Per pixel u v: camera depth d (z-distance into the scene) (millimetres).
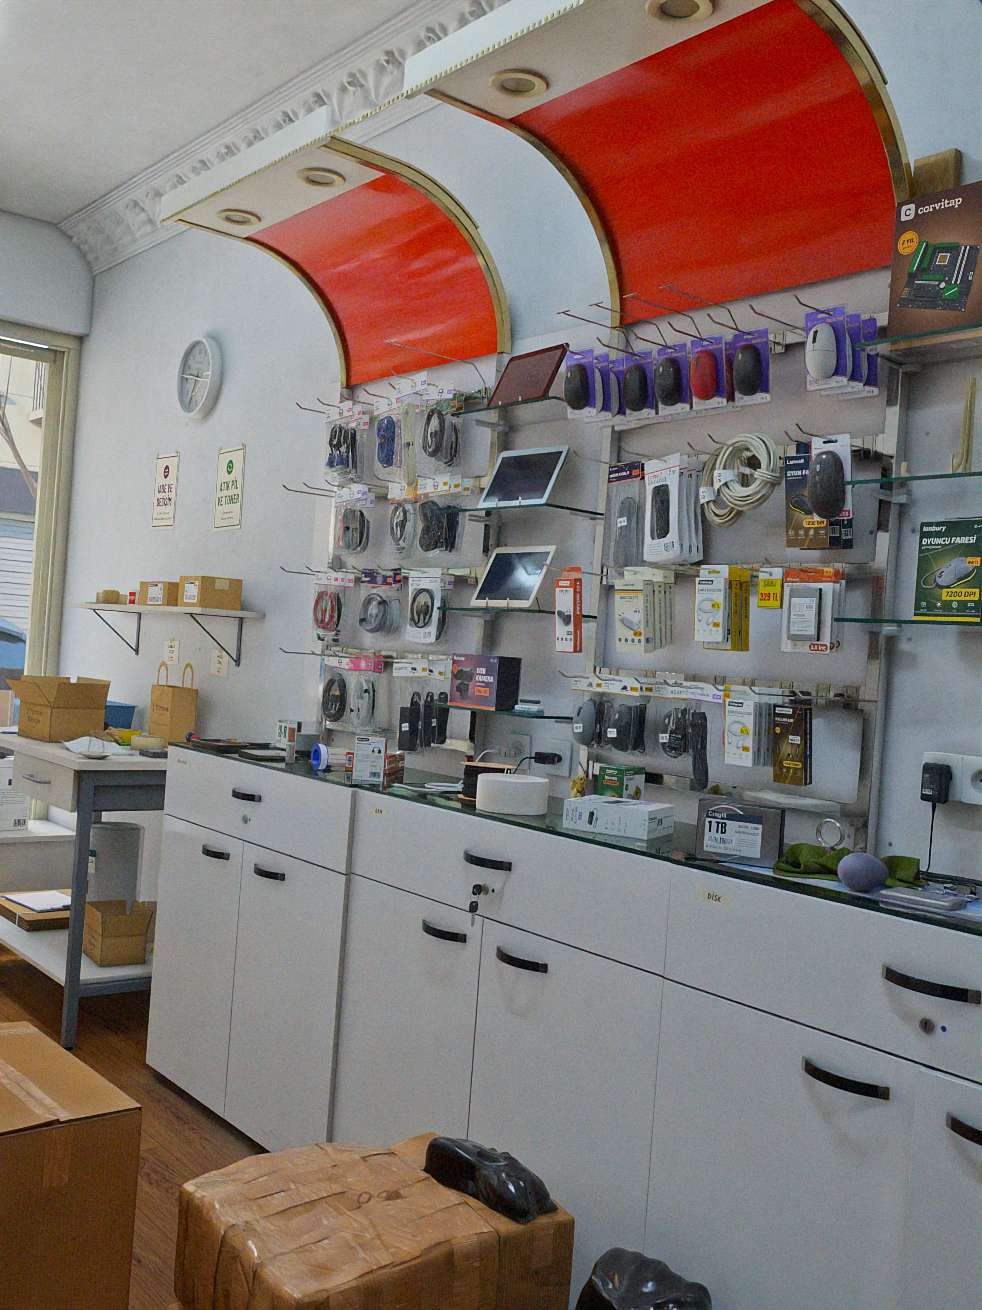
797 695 2362
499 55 2373
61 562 5669
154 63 3851
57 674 5682
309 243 3530
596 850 2293
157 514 4931
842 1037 1873
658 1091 2139
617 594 2674
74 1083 2433
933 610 2080
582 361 2743
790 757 2351
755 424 2605
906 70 2393
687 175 2622
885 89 2233
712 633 2459
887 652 2322
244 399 4419
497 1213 2172
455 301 3352
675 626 2748
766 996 1975
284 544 4143
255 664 4252
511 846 2479
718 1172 2029
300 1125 3007
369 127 3845
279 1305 1842
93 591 5404
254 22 3549
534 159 3244
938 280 2167
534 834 2428
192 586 4225
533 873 2424
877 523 2330
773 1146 1949
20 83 4065
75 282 5548
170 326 4937
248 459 4371
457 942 2595
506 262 3311
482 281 3241
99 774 3874
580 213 3094
